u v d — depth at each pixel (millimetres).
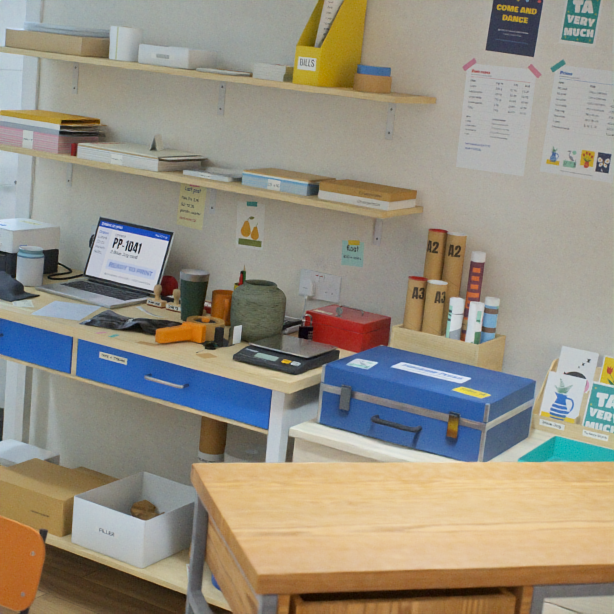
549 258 3671
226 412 3525
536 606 2131
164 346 3611
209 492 2294
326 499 2316
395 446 3263
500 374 3436
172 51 3991
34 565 2480
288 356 3519
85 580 4188
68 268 4494
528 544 2200
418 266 3885
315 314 3824
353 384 3310
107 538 3889
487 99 3705
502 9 3647
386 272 3943
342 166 3974
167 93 4274
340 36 3756
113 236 4295
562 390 3546
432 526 2238
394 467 2526
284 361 3484
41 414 4748
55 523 4004
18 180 4637
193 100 4225
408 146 3851
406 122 3845
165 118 4291
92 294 4112
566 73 3577
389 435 3278
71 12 4436
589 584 2152
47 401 4724
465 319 3720
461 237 3690
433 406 3205
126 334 3702
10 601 2495
